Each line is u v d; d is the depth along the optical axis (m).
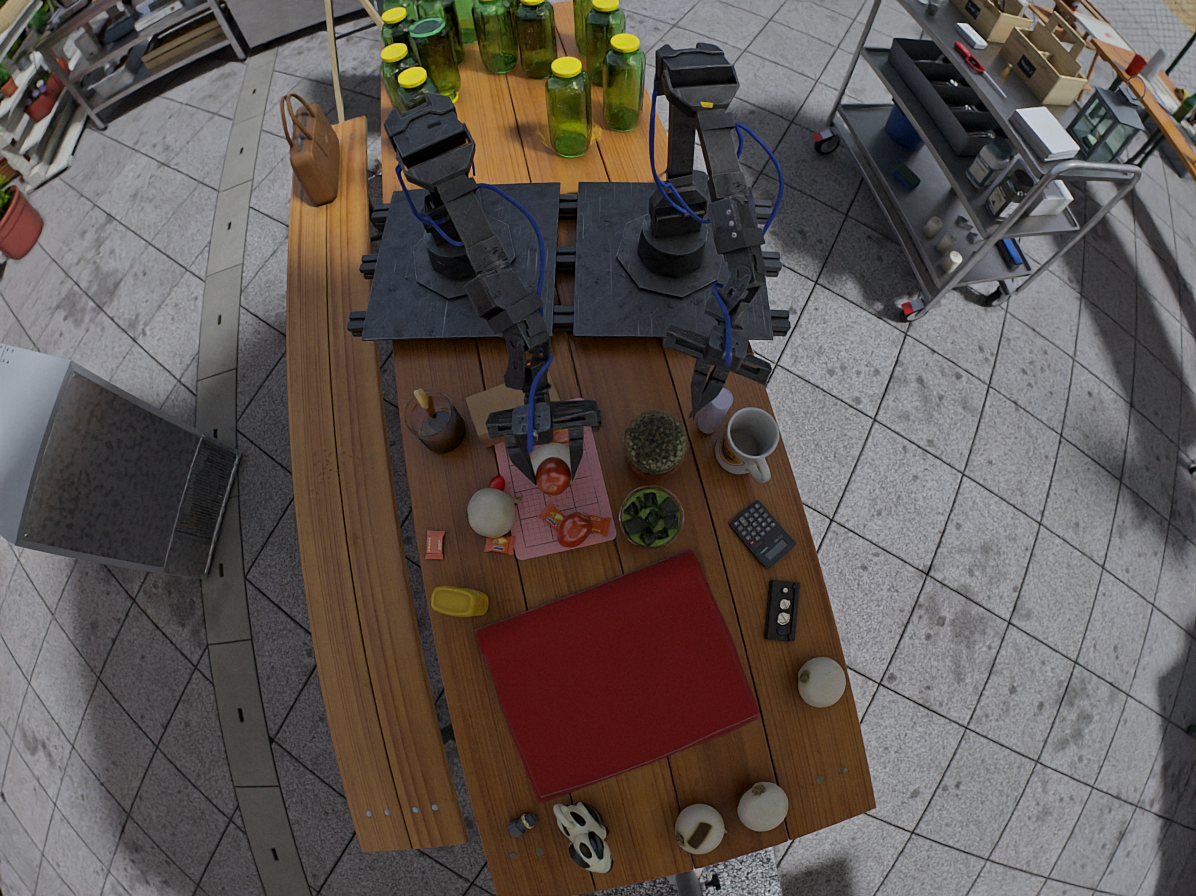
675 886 1.356
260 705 1.577
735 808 0.834
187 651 1.623
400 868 1.425
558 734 0.875
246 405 1.893
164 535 1.458
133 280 2.096
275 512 1.773
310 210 1.572
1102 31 1.685
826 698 0.817
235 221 2.161
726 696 0.887
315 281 1.490
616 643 0.920
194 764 1.500
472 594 0.815
